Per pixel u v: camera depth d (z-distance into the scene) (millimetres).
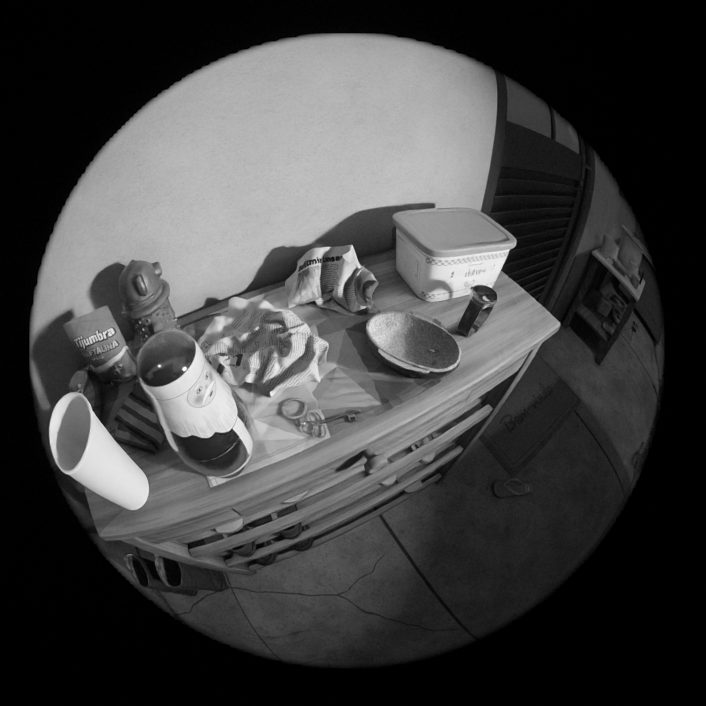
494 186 699
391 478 778
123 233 336
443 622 707
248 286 523
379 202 531
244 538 490
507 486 1046
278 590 811
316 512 542
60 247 263
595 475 1023
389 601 793
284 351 406
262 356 396
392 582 843
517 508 992
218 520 360
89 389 373
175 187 340
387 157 468
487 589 781
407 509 1024
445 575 847
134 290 319
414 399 387
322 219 503
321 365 417
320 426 360
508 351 440
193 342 217
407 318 440
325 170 439
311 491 561
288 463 330
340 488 777
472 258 450
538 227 965
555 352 1515
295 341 387
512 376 597
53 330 332
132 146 250
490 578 812
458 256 437
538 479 1062
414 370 373
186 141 299
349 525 913
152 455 321
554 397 1313
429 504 1034
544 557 821
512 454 1138
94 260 329
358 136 417
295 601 786
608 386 1354
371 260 577
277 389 377
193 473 313
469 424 657
